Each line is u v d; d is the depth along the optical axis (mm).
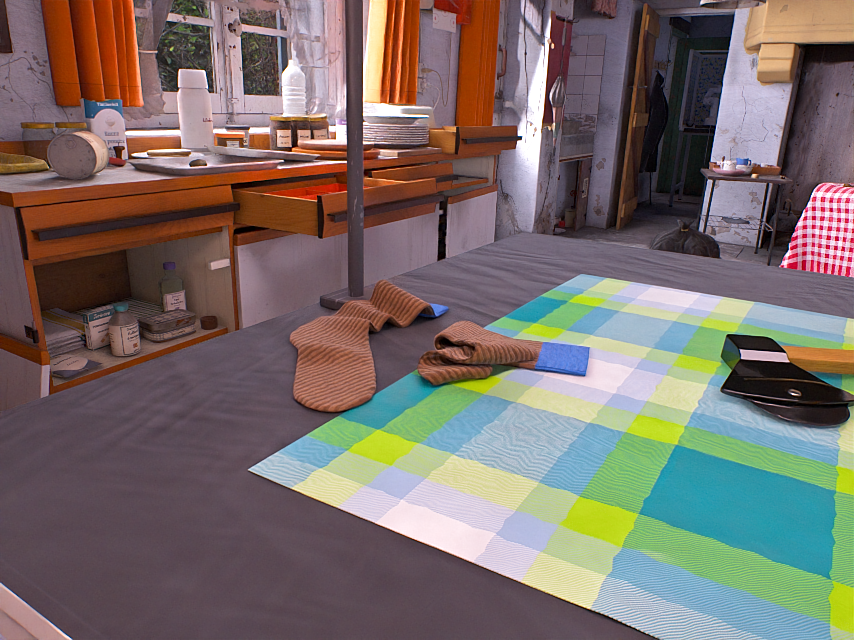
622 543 347
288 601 302
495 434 459
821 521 372
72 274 1837
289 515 364
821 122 5240
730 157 5168
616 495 391
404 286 825
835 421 486
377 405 497
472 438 453
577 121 5384
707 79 7408
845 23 4175
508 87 4689
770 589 318
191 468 407
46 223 1275
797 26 4311
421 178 2312
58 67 1695
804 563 337
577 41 5548
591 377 561
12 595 303
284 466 411
